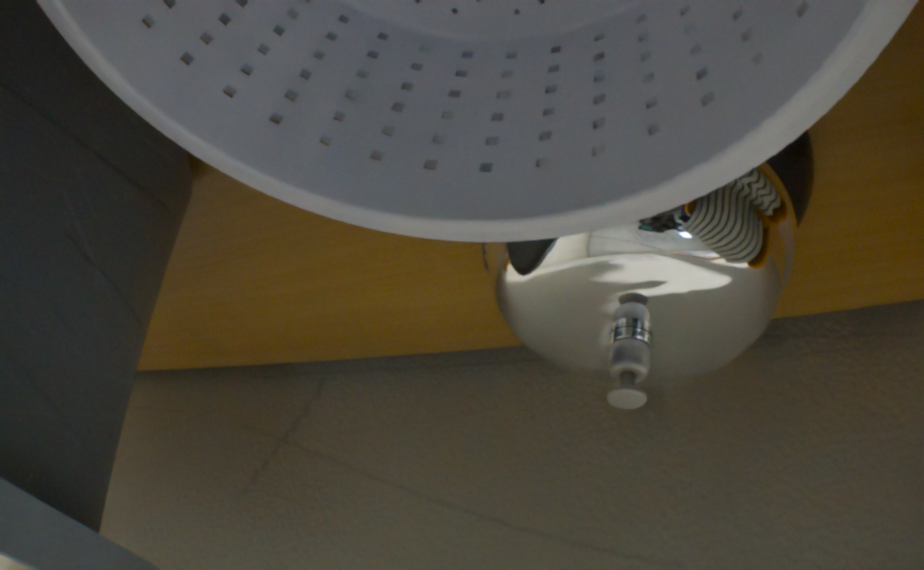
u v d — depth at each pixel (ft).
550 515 0.638
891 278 0.515
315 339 0.866
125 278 0.479
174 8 0.333
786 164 0.409
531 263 0.392
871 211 0.465
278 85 0.369
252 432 0.956
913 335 0.549
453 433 0.774
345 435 0.859
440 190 0.349
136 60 0.312
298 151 0.356
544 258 0.384
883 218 0.466
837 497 0.495
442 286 0.697
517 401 0.761
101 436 0.428
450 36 0.429
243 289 0.809
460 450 0.752
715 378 0.648
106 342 0.446
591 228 0.316
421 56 0.417
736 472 0.567
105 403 0.438
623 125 0.322
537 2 0.394
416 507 0.725
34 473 0.352
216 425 1.012
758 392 0.610
